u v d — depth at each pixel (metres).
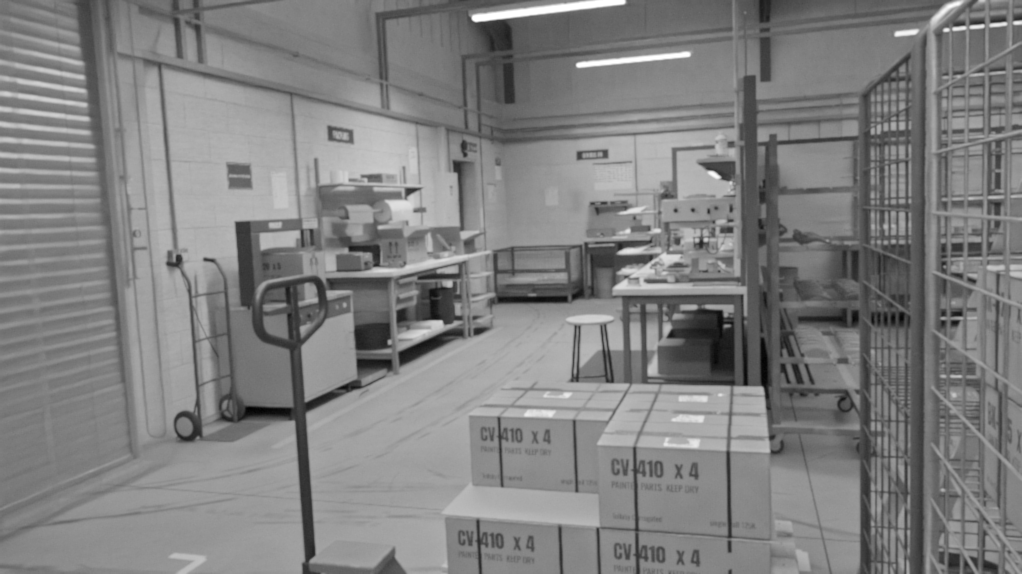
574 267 11.884
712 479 2.245
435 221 9.332
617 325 8.823
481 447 2.734
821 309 8.514
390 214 7.542
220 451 4.677
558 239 11.911
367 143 7.679
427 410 5.425
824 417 4.825
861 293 2.072
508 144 11.985
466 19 10.819
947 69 1.960
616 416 2.630
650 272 5.367
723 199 4.522
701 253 4.628
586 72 11.646
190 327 5.196
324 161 6.888
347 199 7.275
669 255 7.004
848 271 7.910
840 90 10.561
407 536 3.329
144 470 4.381
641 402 2.798
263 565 3.112
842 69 10.636
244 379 5.361
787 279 7.706
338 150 7.128
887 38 10.438
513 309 10.616
